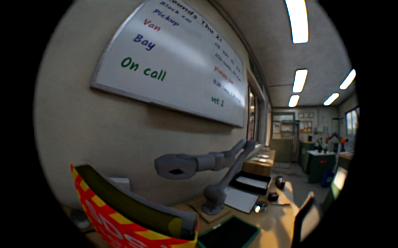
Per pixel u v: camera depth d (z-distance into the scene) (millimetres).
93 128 204
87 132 186
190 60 481
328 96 1260
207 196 390
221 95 667
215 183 643
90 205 50
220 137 671
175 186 411
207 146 575
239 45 1125
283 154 2517
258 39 1128
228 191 562
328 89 1039
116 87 255
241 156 495
